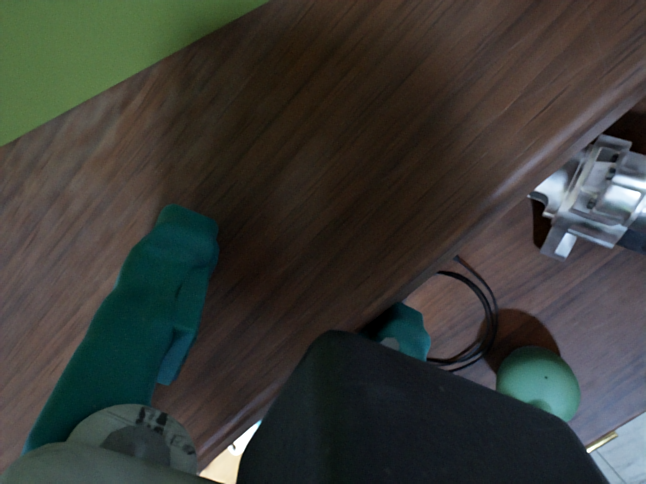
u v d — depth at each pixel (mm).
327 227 112
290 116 117
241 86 124
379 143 107
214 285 127
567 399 444
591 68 88
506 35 95
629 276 494
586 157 440
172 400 134
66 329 155
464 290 569
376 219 107
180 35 126
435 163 101
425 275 116
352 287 109
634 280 492
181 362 90
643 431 1221
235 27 125
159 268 99
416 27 103
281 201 118
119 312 82
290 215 117
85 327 151
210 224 112
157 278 96
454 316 574
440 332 581
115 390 68
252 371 122
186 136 132
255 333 121
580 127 90
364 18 108
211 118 128
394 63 105
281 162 118
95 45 122
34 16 107
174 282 96
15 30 110
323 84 113
